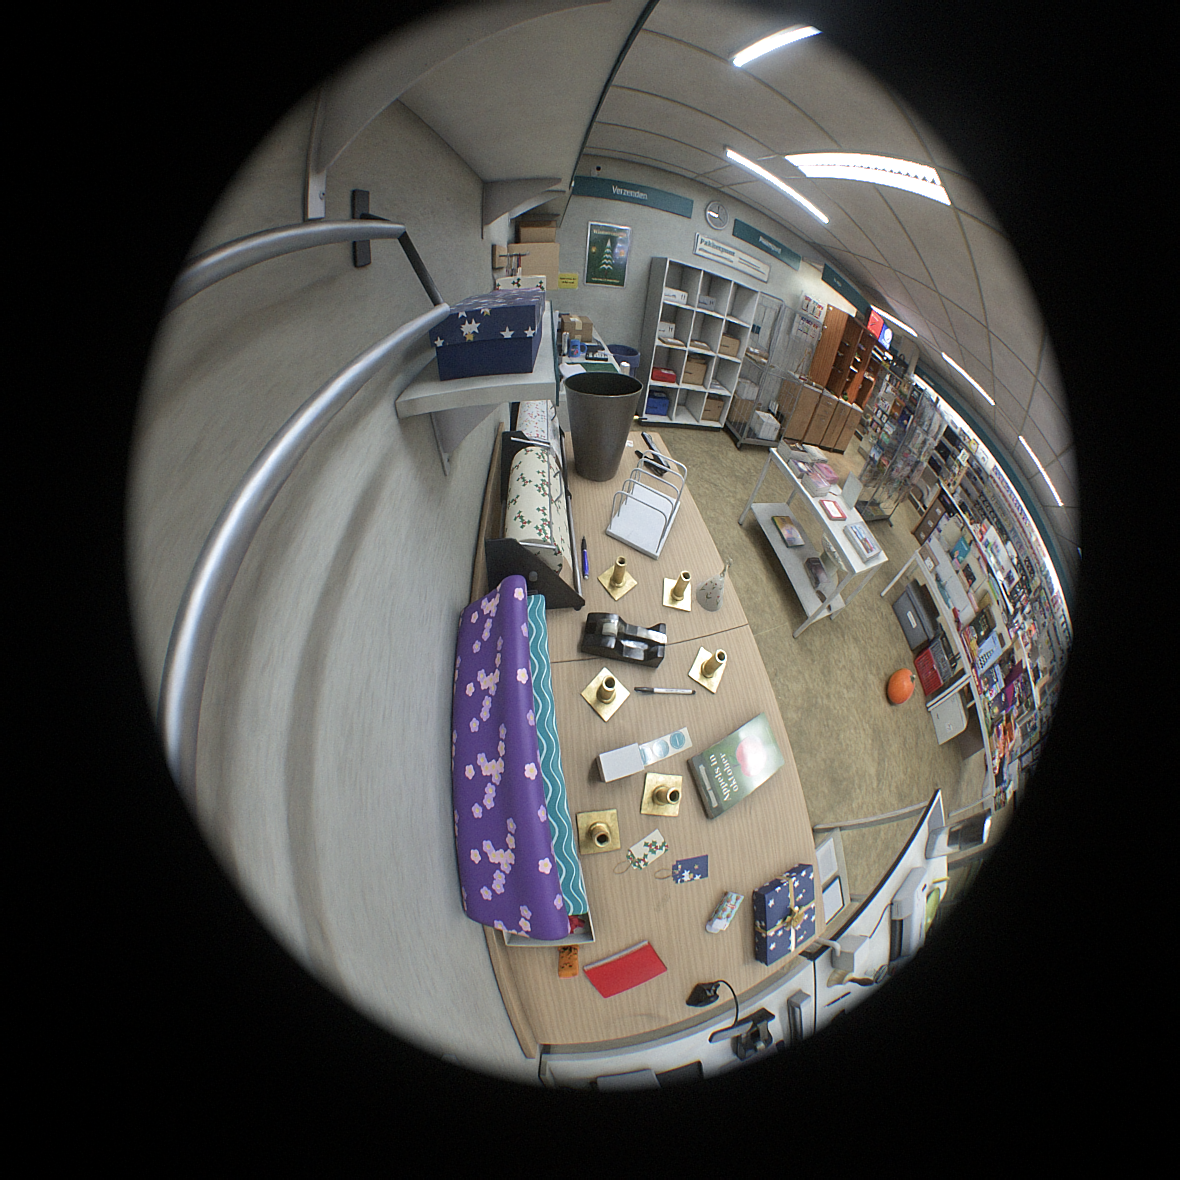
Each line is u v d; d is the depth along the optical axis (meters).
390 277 0.203
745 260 2.250
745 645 0.662
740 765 0.450
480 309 0.258
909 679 1.096
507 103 0.120
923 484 3.333
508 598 0.434
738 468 2.905
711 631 0.684
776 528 2.046
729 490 2.619
